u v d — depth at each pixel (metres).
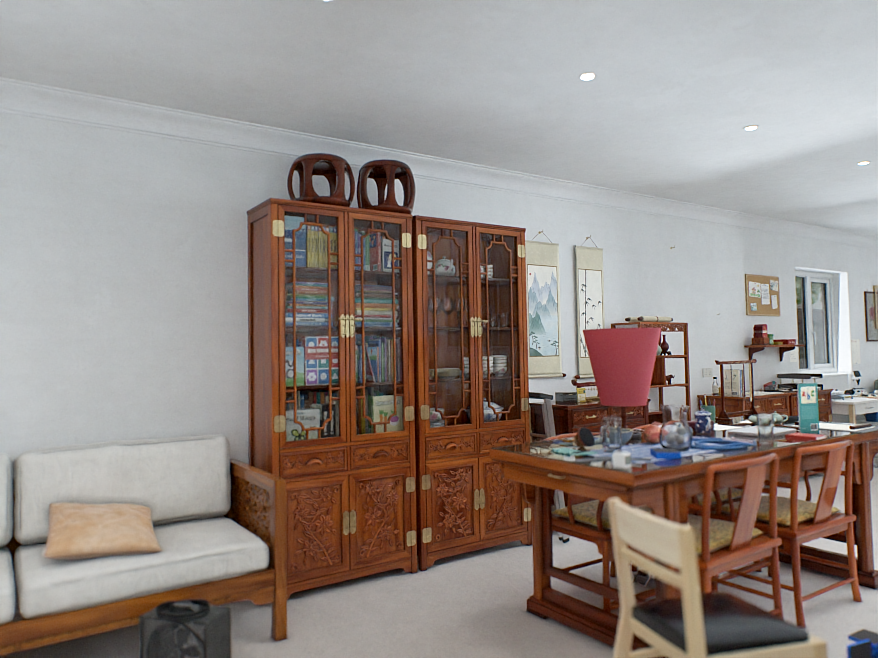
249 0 2.432
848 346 7.861
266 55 2.882
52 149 3.269
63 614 2.518
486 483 4.197
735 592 3.473
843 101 3.549
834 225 7.255
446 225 4.106
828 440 3.291
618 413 4.903
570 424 4.620
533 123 3.809
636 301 5.698
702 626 1.842
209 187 3.693
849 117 3.802
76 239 3.310
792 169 4.908
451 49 2.856
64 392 3.249
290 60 2.935
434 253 4.049
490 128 3.882
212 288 3.676
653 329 3.320
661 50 2.901
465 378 4.170
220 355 3.683
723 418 4.102
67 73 3.029
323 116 3.637
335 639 2.988
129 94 3.285
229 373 3.706
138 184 3.485
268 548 3.072
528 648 2.865
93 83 3.145
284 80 3.149
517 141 4.134
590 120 3.776
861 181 5.307
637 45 2.849
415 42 2.785
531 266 5.000
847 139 4.210
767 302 6.831
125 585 2.641
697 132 4.021
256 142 3.831
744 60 3.017
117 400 3.380
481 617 3.206
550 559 3.197
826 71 3.155
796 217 6.761
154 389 3.482
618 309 5.562
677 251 6.054
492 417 4.347
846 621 3.086
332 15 2.550
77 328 3.294
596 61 3.000
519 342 4.397
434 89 3.289
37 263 3.210
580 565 3.587
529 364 4.942
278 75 3.091
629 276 5.662
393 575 3.830
